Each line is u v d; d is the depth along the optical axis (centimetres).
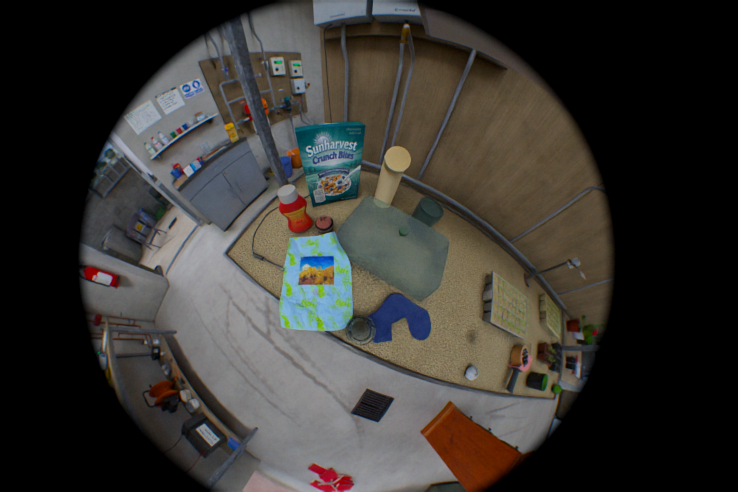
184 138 55.0
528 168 18.8
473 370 25.2
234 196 125.1
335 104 39.4
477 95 13.9
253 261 41.9
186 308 96.2
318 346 97.3
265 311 106.0
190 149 68.8
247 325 99.3
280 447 49.9
